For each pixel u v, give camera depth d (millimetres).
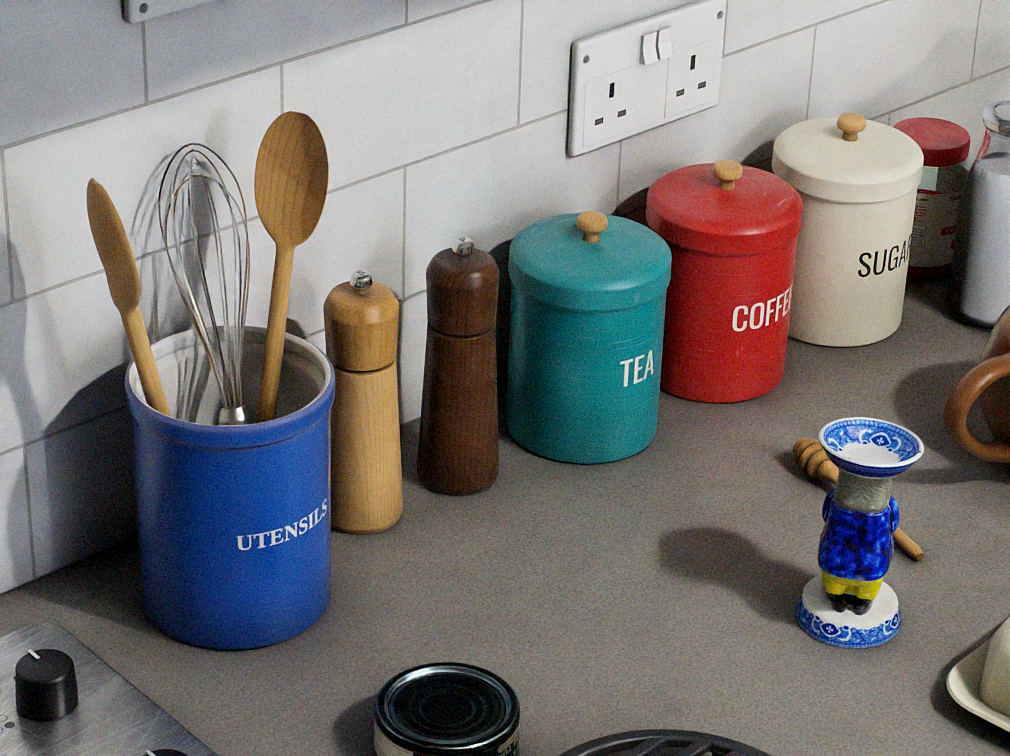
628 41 1773
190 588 1535
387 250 1707
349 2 1595
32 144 1474
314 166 1520
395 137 1670
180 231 1577
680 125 1861
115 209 1416
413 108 1670
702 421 1806
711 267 1772
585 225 1707
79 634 1566
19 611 1584
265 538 1518
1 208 1478
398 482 1668
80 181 1509
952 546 1679
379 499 1658
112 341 1576
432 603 1605
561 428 1738
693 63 1828
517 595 1616
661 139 1853
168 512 1515
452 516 1692
